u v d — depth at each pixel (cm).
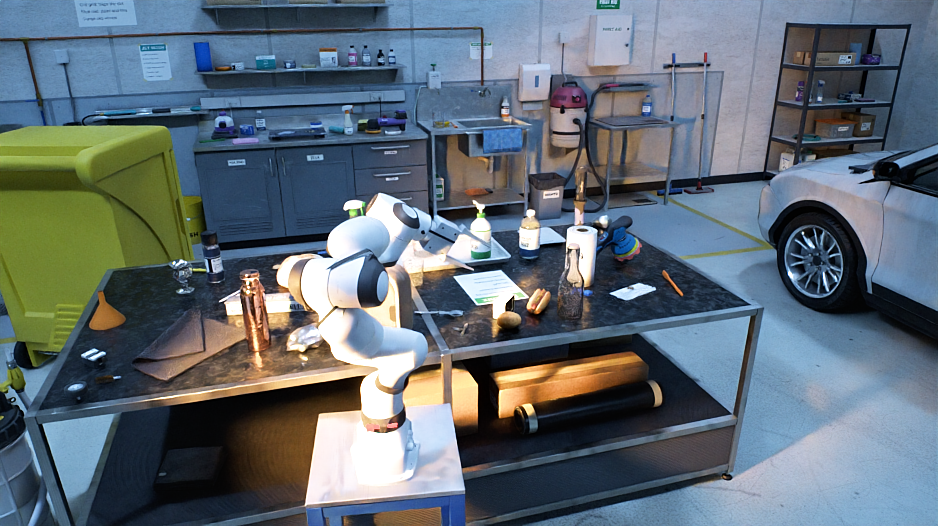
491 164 597.0
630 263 279.2
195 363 201.7
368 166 530.2
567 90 594.2
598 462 243.5
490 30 584.1
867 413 309.3
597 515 249.6
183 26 514.2
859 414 308.7
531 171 645.8
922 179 355.8
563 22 600.3
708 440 256.2
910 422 301.7
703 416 256.9
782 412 311.7
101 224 309.8
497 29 585.5
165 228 345.2
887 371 344.9
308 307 141.4
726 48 657.6
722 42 653.9
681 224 583.7
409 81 580.1
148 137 324.3
